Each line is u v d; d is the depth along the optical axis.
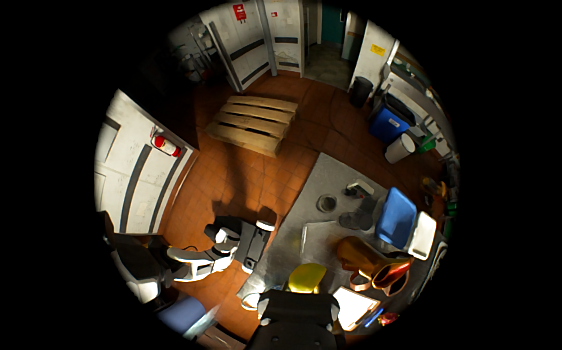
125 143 0.579
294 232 0.420
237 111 1.543
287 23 0.858
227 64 1.227
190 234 1.376
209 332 0.619
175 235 1.402
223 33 0.743
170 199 1.477
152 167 1.033
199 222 1.408
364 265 0.210
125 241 0.189
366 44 0.678
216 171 1.565
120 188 0.632
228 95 2.028
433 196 0.784
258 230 1.092
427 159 1.129
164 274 0.262
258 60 1.581
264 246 1.074
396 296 0.228
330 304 0.095
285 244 0.412
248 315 0.964
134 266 0.140
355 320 0.239
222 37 0.791
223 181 1.511
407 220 0.271
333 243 0.387
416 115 0.941
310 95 1.729
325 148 1.443
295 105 1.431
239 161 1.551
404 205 0.289
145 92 2.137
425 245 0.213
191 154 1.575
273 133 1.377
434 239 0.253
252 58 1.451
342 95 1.667
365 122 1.473
